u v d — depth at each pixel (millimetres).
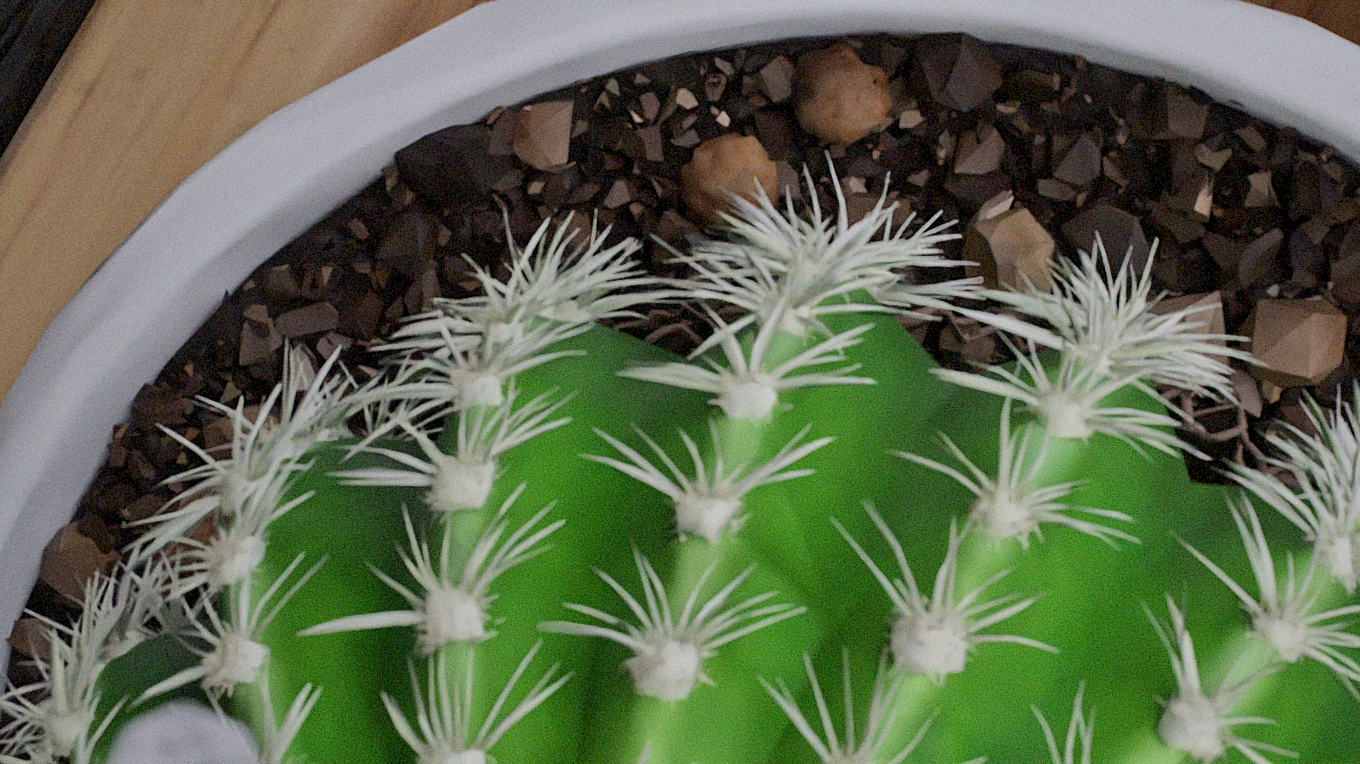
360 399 104
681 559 95
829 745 91
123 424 138
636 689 92
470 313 113
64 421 134
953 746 92
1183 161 127
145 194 184
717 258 112
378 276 137
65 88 187
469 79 129
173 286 132
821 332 104
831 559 98
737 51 130
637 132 133
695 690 91
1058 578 97
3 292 186
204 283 134
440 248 137
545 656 96
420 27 188
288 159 131
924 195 133
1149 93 128
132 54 186
